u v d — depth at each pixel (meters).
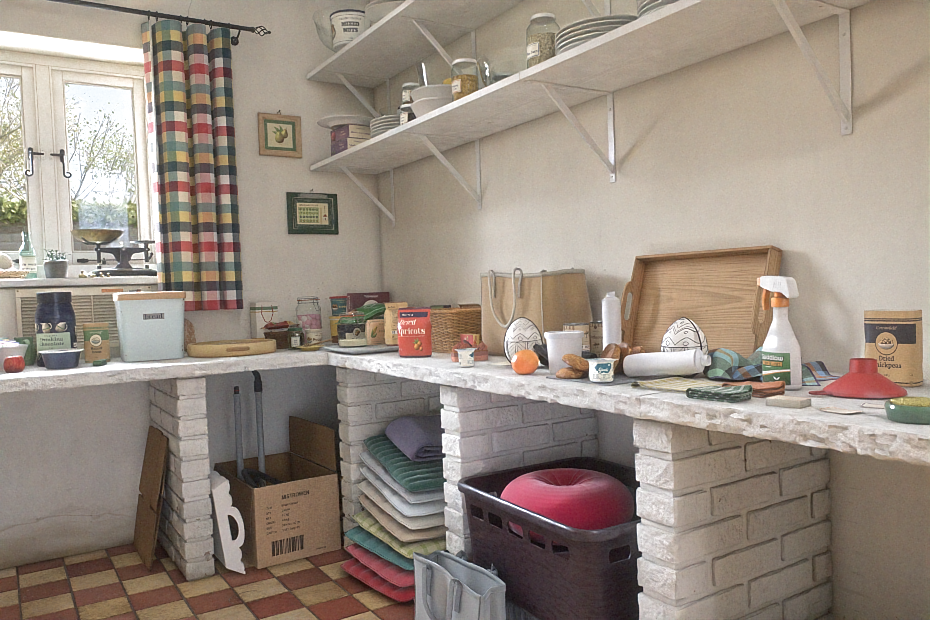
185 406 2.616
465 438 2.119
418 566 2.027
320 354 2.847
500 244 2.802
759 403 1.319
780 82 1.787
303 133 3.456
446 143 2.951
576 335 1.842
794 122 1.761
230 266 3.162
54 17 2.912
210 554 2.668
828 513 1.720
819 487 1.715
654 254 2.153
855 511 1.680
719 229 1.957
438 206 3.174
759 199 1.851
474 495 1.951
